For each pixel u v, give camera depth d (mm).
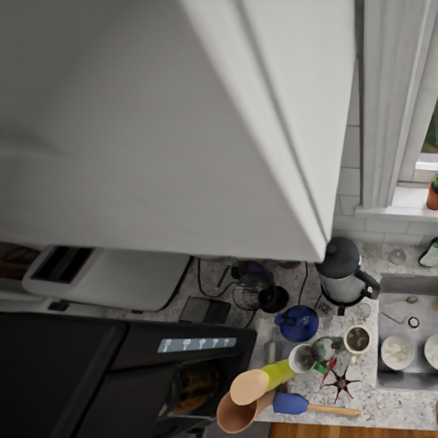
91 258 400
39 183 65
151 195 67
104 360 216
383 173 369
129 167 55
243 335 466
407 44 208
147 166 55
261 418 471
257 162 51
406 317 813
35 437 183
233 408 426
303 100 67
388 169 364
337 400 490
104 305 439
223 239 97
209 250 113
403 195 487
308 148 76
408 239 614
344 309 531
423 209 474
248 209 72
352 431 1218
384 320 804
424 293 833
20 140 55
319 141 91
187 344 317
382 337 780
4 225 96
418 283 717
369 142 305
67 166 57
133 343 242
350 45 168
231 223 82
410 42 207
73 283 380
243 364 477
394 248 650
